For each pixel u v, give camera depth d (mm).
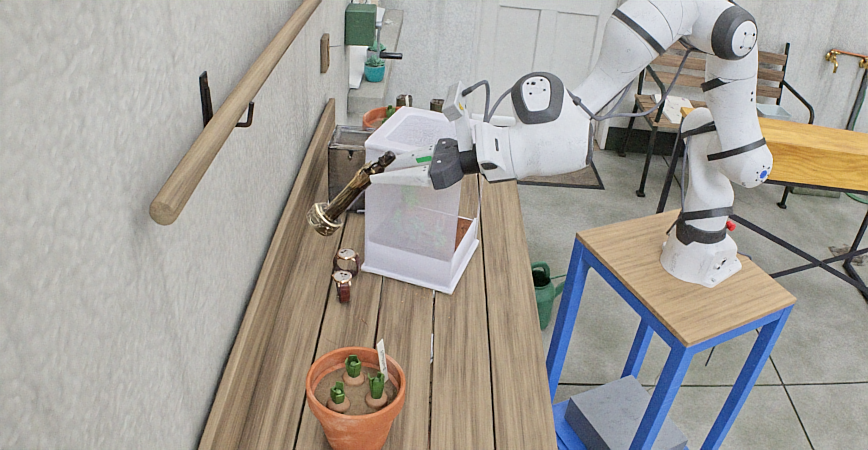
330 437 992
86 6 505
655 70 3662
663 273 1516
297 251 1479
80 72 512
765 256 3086
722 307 1417
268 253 1251
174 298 788
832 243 3232
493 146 1006
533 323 1325
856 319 2685
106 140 576
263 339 1180
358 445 981
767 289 1482
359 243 1523
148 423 705
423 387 1161
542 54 3807
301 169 1534
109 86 571
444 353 1239
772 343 1528
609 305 2709
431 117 1387
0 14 384
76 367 534
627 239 1630
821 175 2179
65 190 506
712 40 1092
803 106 3733
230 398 965
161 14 672
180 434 814
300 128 1554
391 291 1384
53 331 494
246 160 1094
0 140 405
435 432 1076
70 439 518
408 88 3778
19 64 418
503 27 3735
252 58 1071
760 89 3544
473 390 1163
